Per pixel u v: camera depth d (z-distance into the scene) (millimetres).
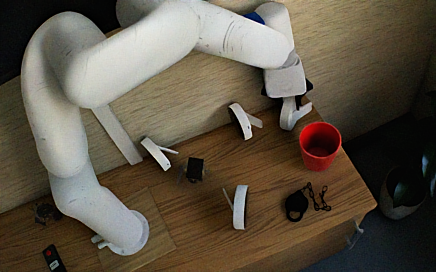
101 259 782
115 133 827
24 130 733
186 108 871
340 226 803
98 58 346
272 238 746
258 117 963
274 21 616
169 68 751
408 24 886
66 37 371
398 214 1095
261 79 878
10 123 700
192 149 942
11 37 487
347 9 773
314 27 791
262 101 949
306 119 925
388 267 1074
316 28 795
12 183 857
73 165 508
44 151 471
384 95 1155
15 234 880
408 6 824
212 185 862
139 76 394
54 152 470
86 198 564
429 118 842
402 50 978
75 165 512
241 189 730
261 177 847
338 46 871
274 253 725
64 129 451
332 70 943
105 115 770
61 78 354
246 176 858
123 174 937
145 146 847
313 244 844
